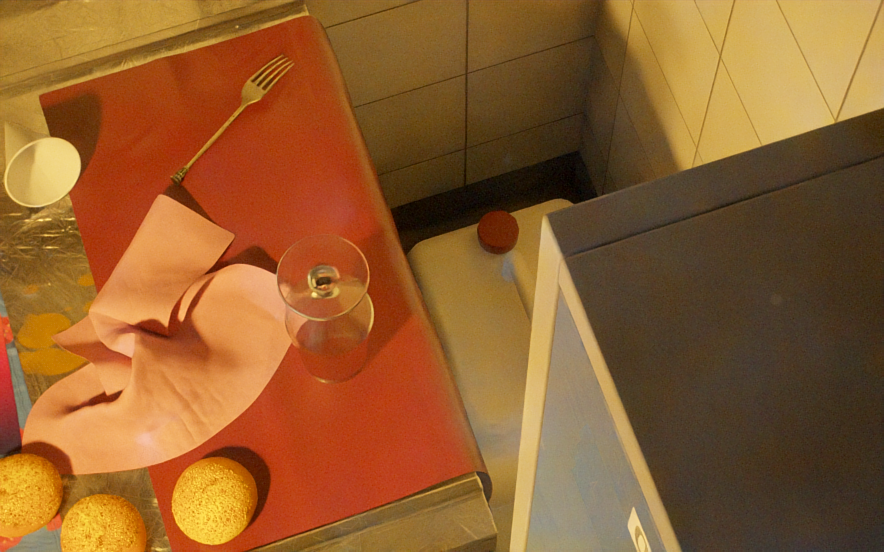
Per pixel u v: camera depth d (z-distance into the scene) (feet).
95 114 5.739
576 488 2.680
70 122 5.727
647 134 7.417
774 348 2.234
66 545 5.095
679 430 2.191
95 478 5.260
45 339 5.432
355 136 5.711
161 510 5.219
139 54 5.830
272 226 5.580
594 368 2.280
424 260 7.667
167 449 5.277
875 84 4.981
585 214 2.307
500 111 8.093
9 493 5.114
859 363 2.226
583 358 2.329
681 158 7.043
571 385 2.468
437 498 5.194
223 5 5.904
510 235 7.591
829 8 5.135
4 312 5.467
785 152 2.343
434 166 8.348
